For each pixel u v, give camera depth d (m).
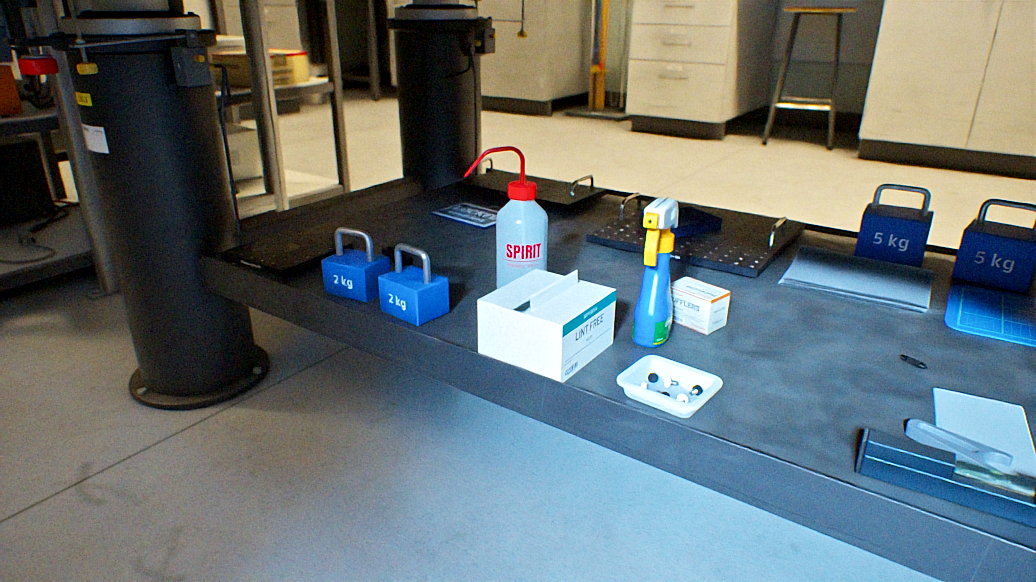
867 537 0.625
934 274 1.115
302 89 2.102
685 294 0.925
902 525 0.603
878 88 2.925
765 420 0.734
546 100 4.049
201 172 1.142
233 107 2.550
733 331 0.926
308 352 1.433
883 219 1.137
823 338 0.908
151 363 1.232
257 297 1.093
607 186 2.657
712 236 1.228
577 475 1.071
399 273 0.972
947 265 1.152
